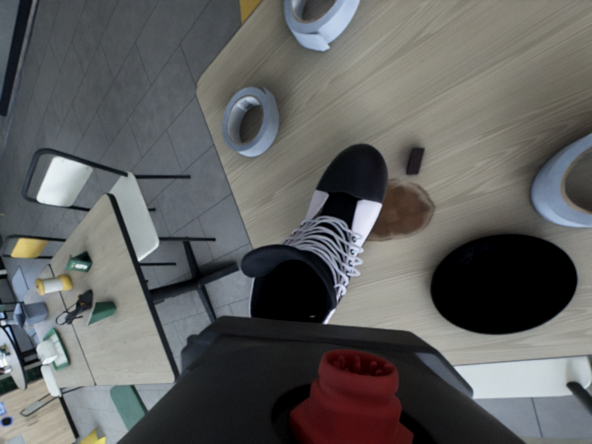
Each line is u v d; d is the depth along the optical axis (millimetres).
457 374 88
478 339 391
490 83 318
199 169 1505
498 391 600
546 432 878
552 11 276
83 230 1062
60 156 1000
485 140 334
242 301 1563
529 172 318
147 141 1700
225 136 518
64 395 4457
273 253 274
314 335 103
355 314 496
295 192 506
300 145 477
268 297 371
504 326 359
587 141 261
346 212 336
